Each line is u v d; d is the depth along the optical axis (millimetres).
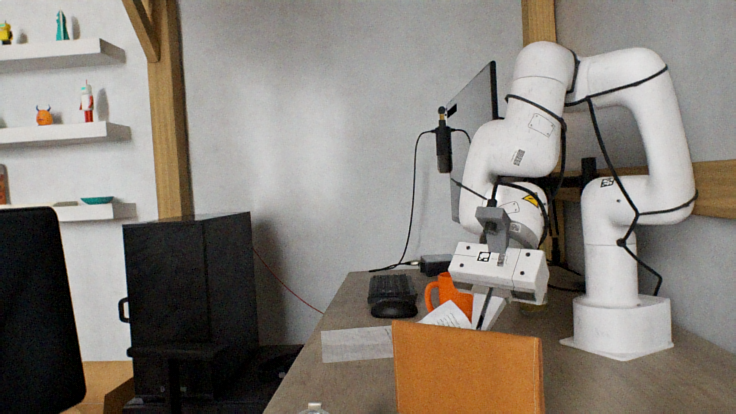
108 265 2086
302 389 819
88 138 1928
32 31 2067
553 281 1533
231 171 2035
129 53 2043
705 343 923
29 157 2090
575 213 1750
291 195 2022
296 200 2022
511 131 790
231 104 2024
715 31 930
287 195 2023
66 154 2079
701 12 970
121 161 2064
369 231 2007
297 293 2037
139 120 2052
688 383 757
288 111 2009
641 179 862
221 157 2035
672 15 1071
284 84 2006
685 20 1024
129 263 1429
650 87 766
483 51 1948
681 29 1040
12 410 1102
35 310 1192
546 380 798
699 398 706
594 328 901
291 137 2013
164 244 1420
